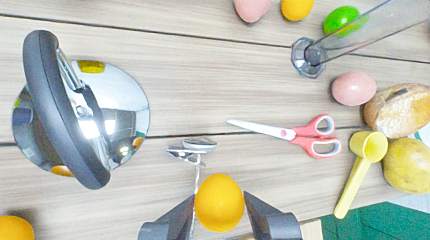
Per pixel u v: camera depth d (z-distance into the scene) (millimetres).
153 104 259
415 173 321
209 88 287
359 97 311
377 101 339
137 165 244
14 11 222
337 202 336
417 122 338
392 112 326
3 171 204
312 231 398
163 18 276
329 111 354
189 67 281
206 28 295
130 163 242
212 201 169
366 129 378
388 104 322
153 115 258
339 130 356
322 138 330
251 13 280
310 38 359
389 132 346
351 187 328
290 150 318
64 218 215
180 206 171
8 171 205
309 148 317
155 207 245
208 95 285
